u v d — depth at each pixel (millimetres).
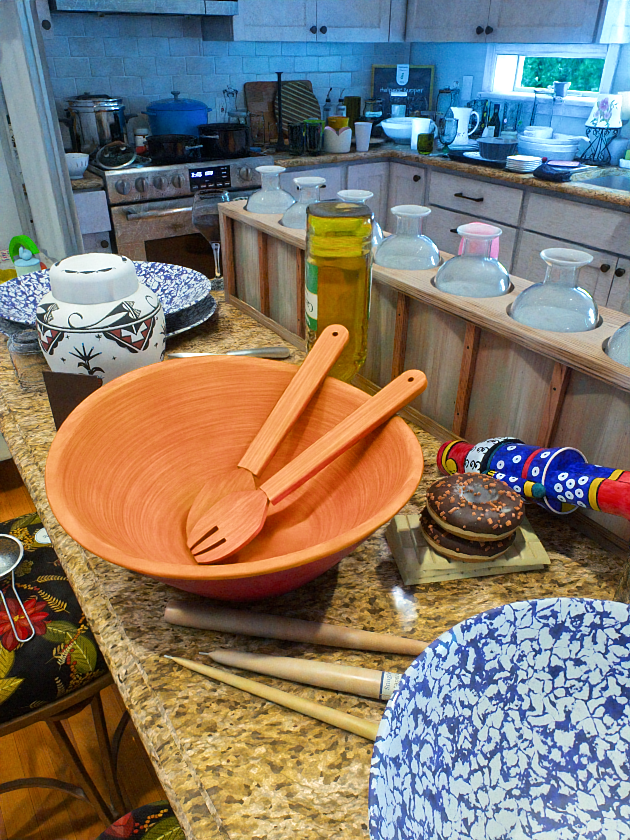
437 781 399
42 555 1085
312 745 485
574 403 672
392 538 672
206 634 575
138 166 2549
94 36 2772
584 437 666
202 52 3048
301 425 742
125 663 557
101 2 2400
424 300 799
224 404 746
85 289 796
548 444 710
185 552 641
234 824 436
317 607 603
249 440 746
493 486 625
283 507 711
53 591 1015
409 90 3604
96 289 799
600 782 437
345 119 3251
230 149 2727
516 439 704
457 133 3051
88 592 628
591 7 2448
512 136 3002
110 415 665
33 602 995
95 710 1013
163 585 626
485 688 441
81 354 809
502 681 446
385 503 560
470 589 624
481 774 423
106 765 1073
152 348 856
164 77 3002
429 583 630
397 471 607
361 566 650
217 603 606
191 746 484
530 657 453
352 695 522
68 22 2695
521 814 420
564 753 444
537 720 450
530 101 3117
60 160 1720
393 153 3123
